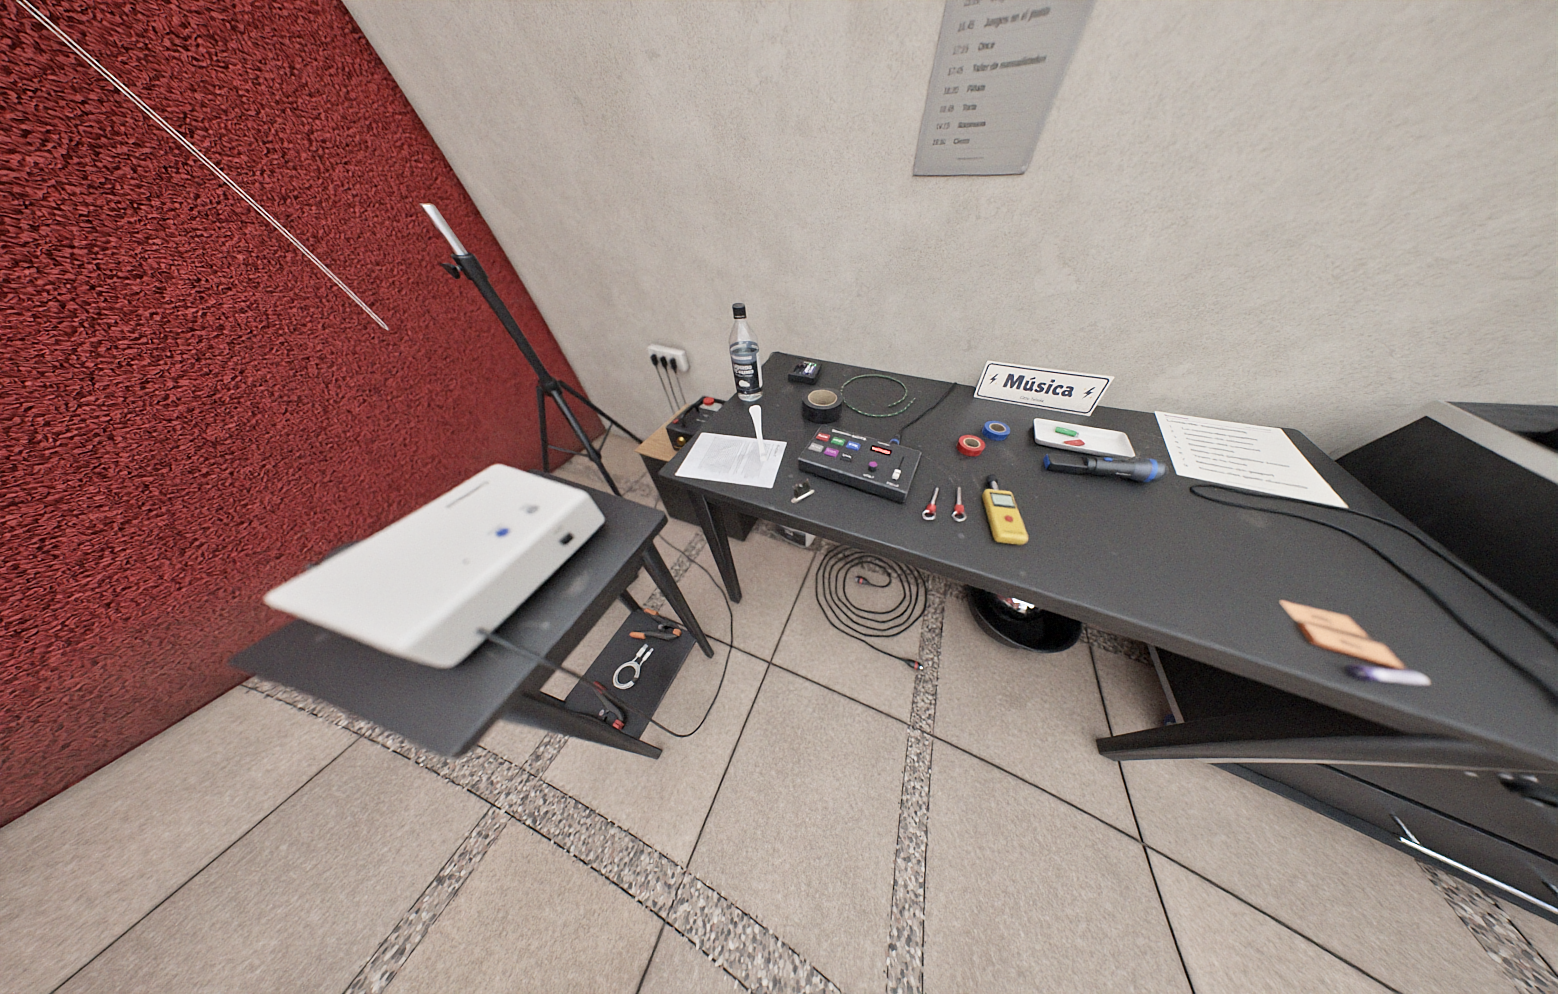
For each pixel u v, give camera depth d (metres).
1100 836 0.963
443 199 1.315
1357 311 0.806
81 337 0.948
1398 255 0.753
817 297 1.128
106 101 0.935
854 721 1.109
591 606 0.559
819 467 0.778
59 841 1.060
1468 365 0.828
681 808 0.981
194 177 0.998
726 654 1.247
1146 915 0.893
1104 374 0.996
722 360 1.447
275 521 1.186
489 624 0.500
